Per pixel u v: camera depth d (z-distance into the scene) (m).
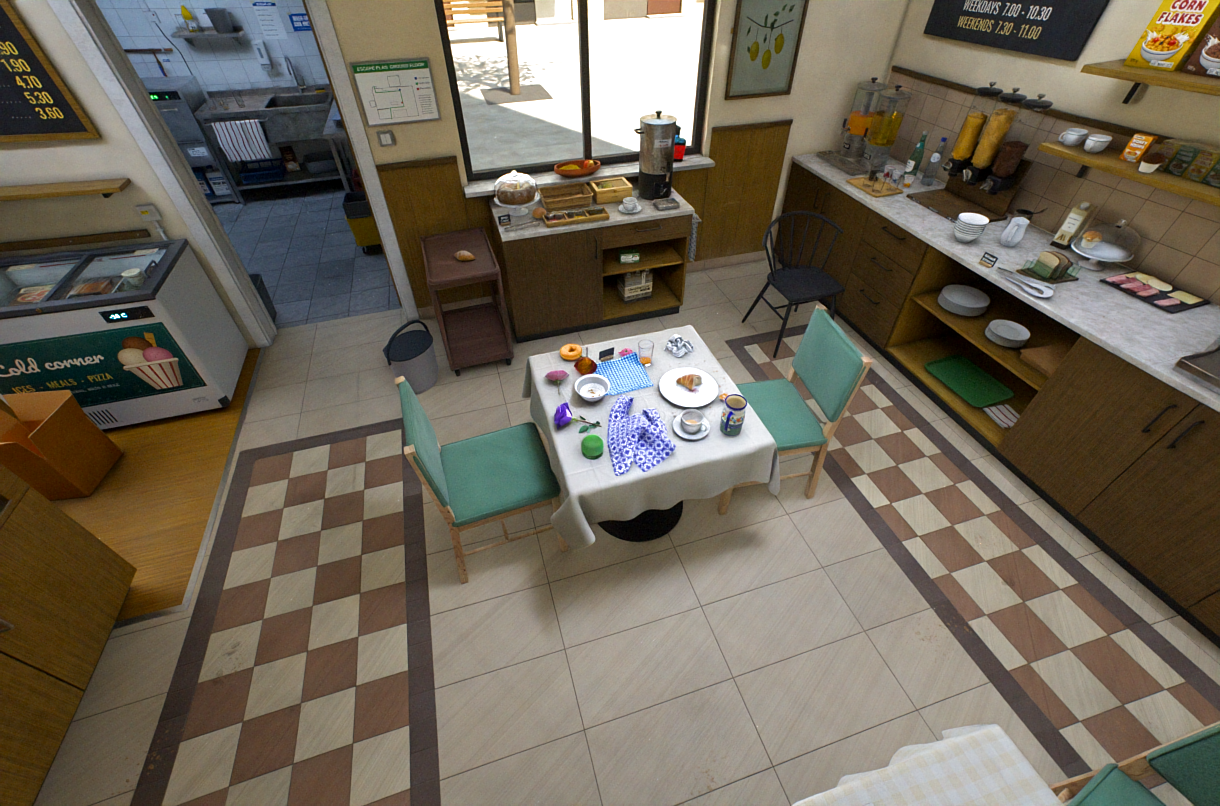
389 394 3.373
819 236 3.480
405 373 3.210
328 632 2.249
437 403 3.305
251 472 2.908
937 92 3.451
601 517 2.014
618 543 2.559
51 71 2.567
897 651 2.162
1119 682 2.079
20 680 1.802
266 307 3.867
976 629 2.225
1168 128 2.453
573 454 1.999
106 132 2.775
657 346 2.484
